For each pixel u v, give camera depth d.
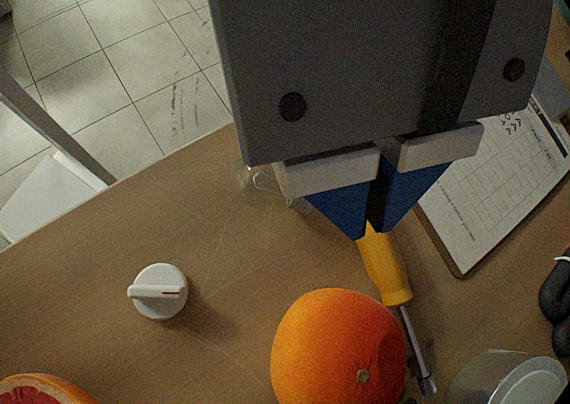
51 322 0.212
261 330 0.236
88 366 0.209
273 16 0.052
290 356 0.203
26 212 0.816
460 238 0.279
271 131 0.066
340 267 0.259
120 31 1.302
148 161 1.167
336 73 0.061
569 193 0.327
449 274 0.273
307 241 0.261
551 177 0.321
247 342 0.232
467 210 0.289
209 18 1.392
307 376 0.191
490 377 0.218
